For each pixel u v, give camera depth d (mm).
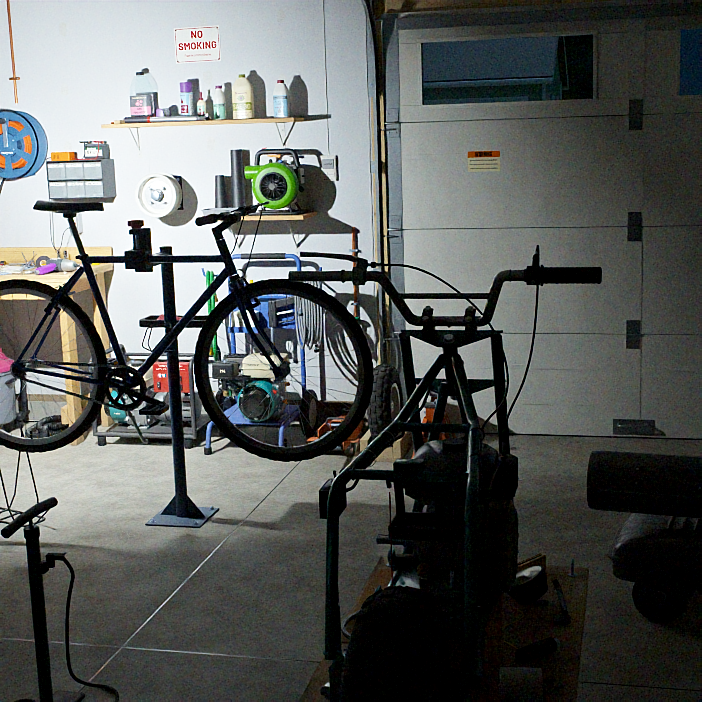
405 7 5801
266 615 3903
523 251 5845
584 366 5883
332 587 1986
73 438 4640
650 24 5506
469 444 2165
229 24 6022
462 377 2406
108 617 3930
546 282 2277
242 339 6336
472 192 5846
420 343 6057
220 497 5175
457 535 1988
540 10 5560
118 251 6404
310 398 6059
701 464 3799
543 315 5883
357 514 4887
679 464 3819
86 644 3727
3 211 6517
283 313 6095
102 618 3924
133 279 6416
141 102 6099
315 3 5900
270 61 6010
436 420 2524
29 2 6248
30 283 4553
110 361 4735
